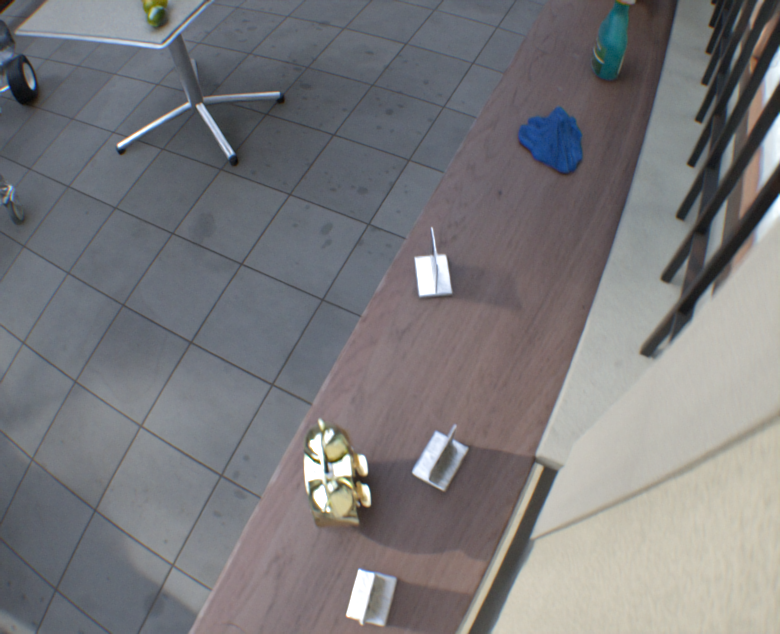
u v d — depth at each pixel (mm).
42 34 1380
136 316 1756
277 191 1959
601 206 842
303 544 639
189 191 1971
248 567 625
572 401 692
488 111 927
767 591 145
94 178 2021
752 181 765
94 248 1876
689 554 224
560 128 859
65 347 1709
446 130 2074
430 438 695
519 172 869
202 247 1865
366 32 2346
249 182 1980
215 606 602
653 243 791
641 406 418
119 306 1773
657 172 850
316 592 614
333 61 2259
